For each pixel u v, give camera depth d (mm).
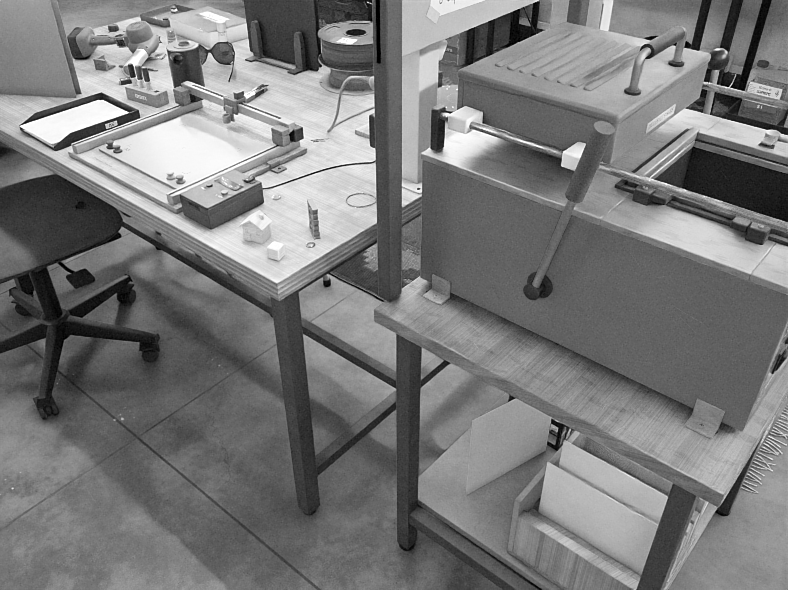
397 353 1353
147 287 2528
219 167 1566
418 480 1662
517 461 1680
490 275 1216
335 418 2034
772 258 941
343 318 2386
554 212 1071
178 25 2304
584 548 1371
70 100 1913
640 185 1054
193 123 1748
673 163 1183
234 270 1341
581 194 968
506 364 1169
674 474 1006
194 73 1874
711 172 1226
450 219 1217
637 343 1083
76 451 1945
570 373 1151
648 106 1070
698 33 3313
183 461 1916
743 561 1673
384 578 1645
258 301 2233
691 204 1038
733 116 3531
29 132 1743
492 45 4066
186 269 2613
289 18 2026
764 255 947
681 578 1640
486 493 1632
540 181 1109
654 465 1023
